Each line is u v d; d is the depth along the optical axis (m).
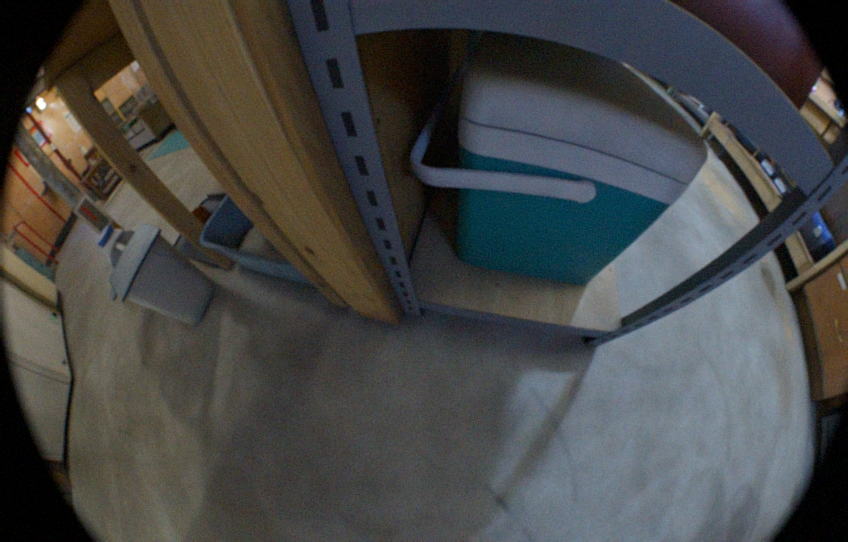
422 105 0.361
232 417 0.388
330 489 0.330
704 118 1.154
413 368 0.462
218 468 0.314
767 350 0.327
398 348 0.483
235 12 0.054
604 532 0.234
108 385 0.342
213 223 0.495
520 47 0.245
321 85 0.119
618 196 0.227
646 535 0.195
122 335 0.460
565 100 0.164
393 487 0.339
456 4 0.073
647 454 0.310
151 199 0.310
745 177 0.891
